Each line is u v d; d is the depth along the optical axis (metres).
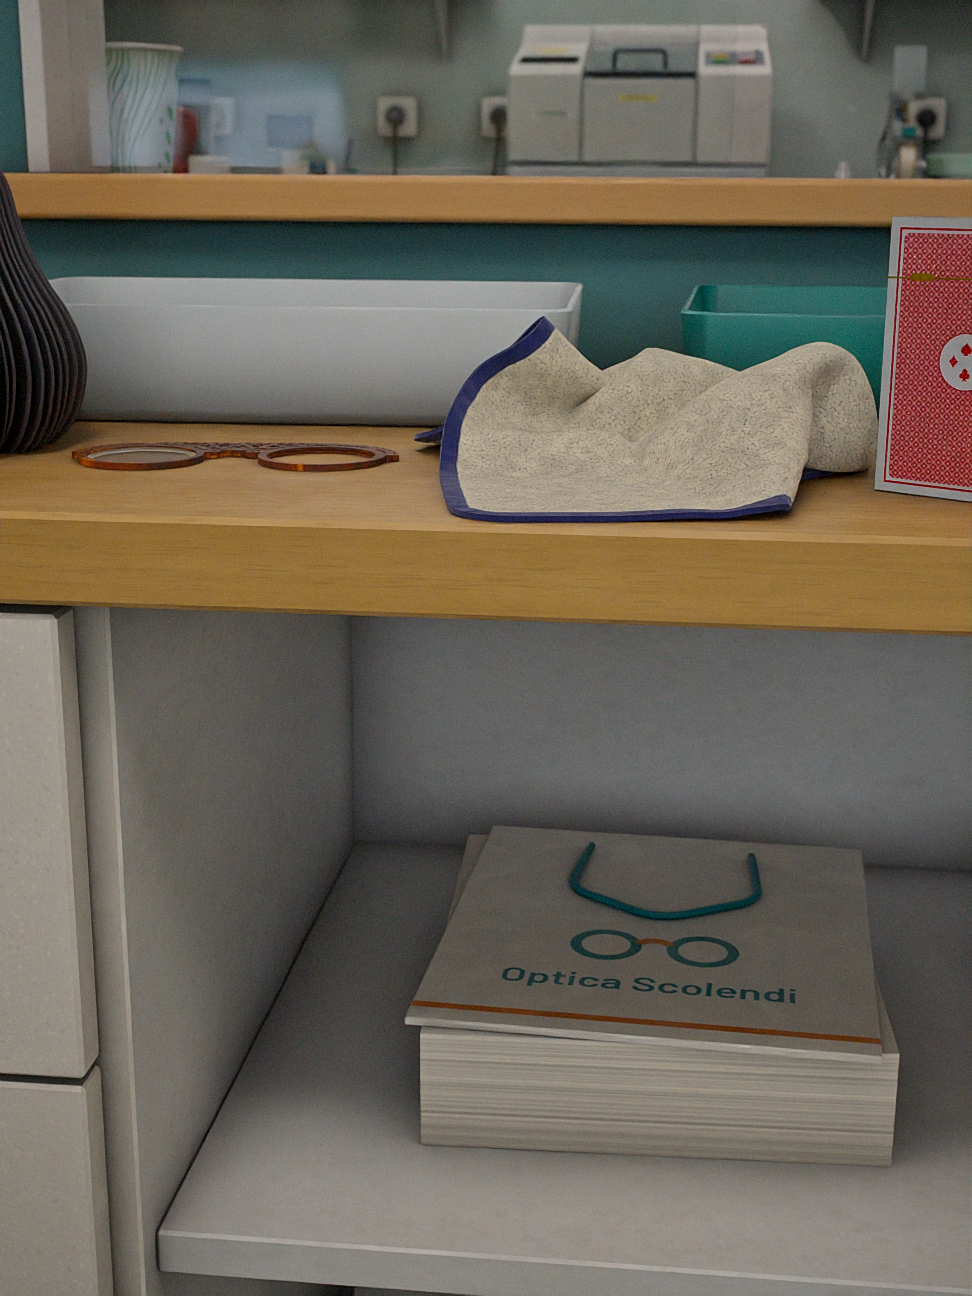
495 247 0.948
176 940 0.668
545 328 0.629
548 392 0.640
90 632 0.577
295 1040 0.797
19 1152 0.609
